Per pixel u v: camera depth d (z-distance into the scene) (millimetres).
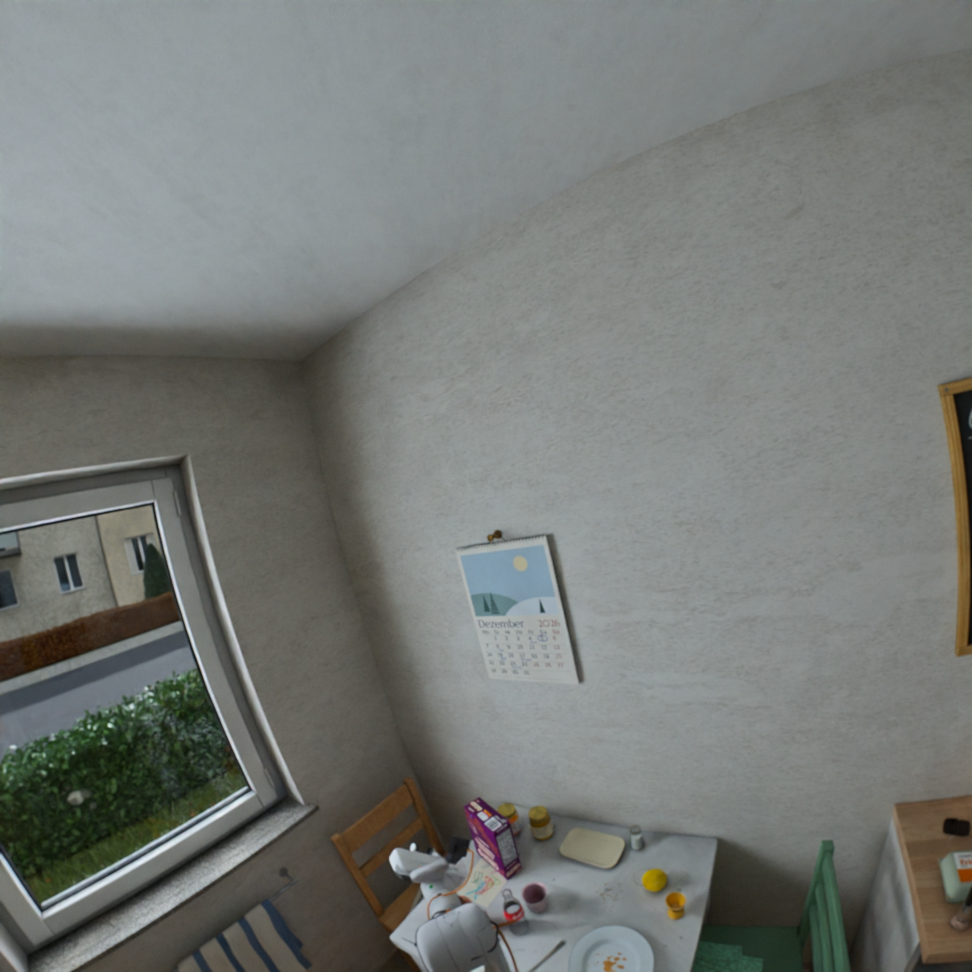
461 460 1142
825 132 513
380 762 1424
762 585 759
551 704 1104
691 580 846
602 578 966
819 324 620
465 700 1292
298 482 1413
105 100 301
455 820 1466
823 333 619
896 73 384
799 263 616
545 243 902
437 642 1315
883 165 468
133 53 263
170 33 264
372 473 1354
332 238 832
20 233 406
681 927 633
